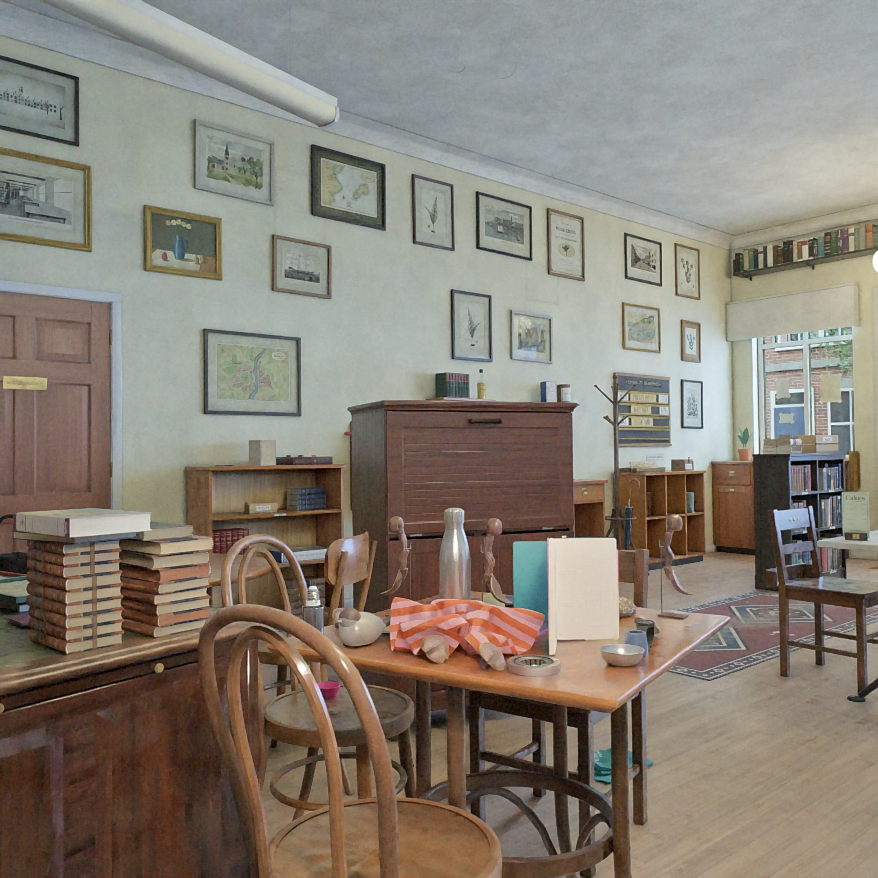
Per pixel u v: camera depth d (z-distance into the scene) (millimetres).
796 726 3281
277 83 3104
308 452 5604
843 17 4547
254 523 5293
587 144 6387
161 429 4933
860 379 8227
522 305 7041
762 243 9029
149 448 4882
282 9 4401
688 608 5726
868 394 8168
